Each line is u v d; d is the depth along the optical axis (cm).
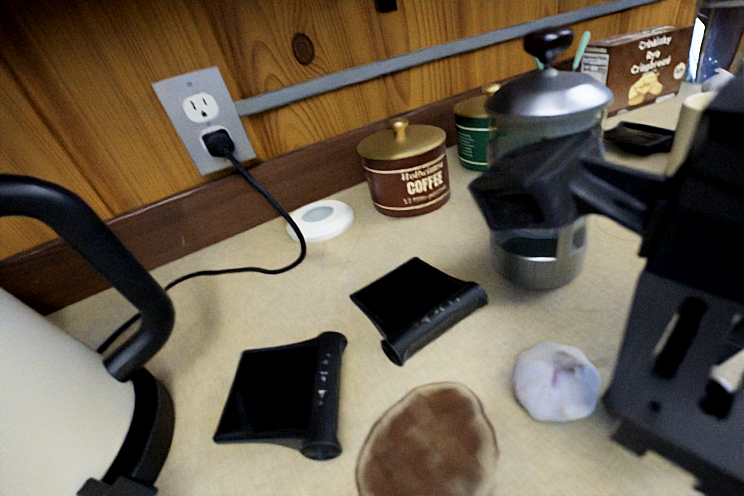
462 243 38.7
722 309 11.8
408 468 21.1
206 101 38.9
